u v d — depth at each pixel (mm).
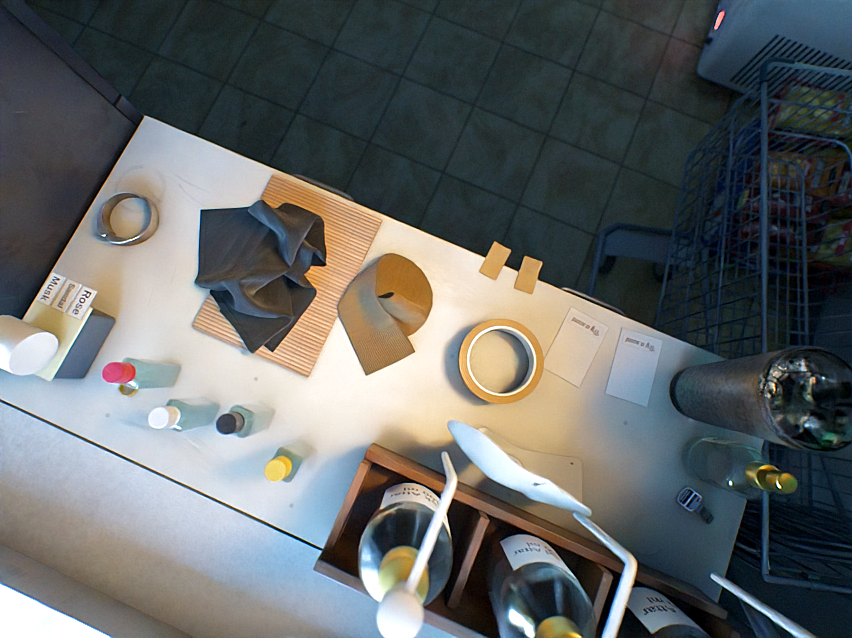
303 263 490
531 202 1546
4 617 408
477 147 1578
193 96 1588
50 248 501
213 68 1609
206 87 1595
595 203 1551
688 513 478
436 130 1586
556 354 504
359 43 1639
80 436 485
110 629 413
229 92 1594
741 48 1419
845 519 775
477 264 521
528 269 520
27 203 456
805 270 957
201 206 526
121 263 512
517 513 441
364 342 500
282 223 474
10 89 400
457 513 463
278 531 467
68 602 423
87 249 514
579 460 482
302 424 486
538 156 1577
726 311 1495
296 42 1634
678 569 469
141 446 478
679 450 489
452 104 1604
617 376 501
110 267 511
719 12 1574
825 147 1367
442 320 509
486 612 418
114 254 514
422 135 1581
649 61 1651
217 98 1589
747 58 1441
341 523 405
